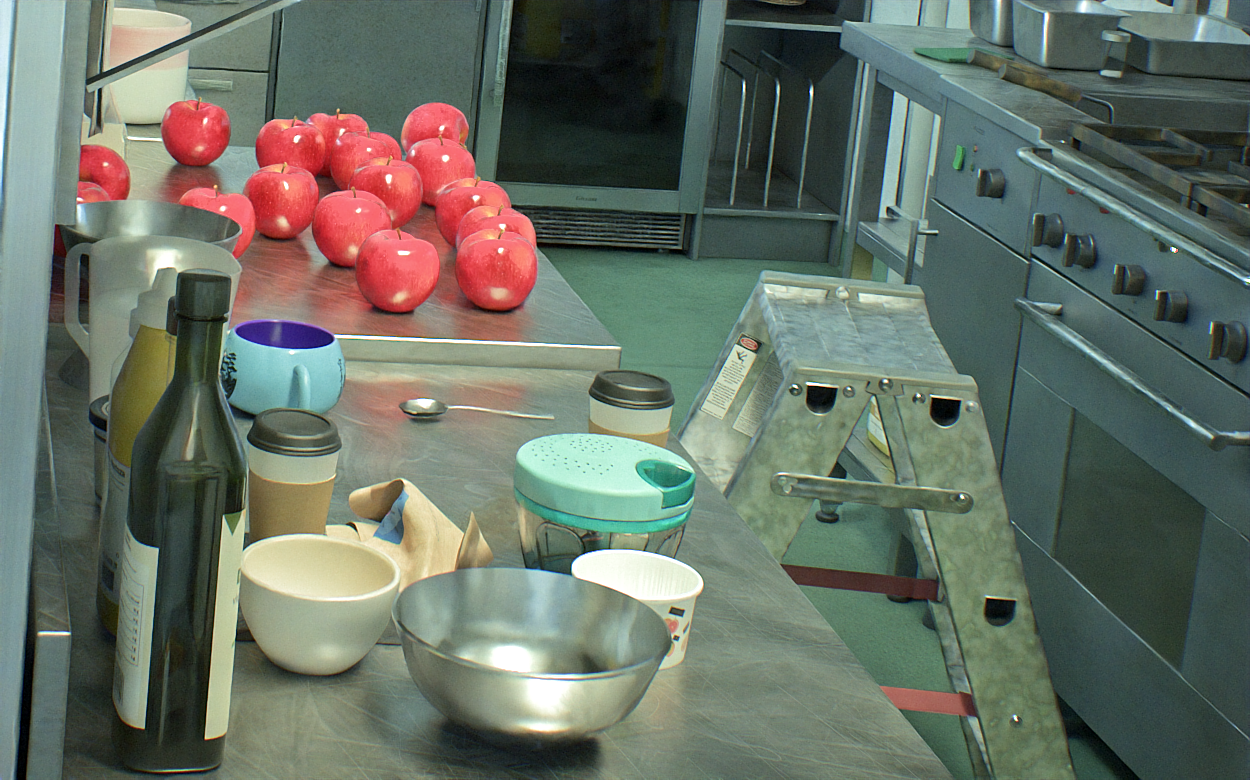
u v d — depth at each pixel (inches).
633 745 63.84
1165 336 132.69
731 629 71.80
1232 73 171.06
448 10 250.00
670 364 222.29
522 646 67.06
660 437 79.09
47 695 57.80
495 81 249.64
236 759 61.13
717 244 261.17
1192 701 127.71
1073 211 144.13
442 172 114.04
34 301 56.09
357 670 66.81
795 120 275.66
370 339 94.26
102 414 76.42
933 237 163.77
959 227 159.78
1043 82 152.94
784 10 264.73
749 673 68.88
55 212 55.90
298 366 85.03
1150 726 131.81
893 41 175.10
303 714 63.90
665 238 263.48
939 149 163.66
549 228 258.96
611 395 78.73
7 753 57.90
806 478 114.45
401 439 85.48
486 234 99.53
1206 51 170.27
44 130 55.43
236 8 246.79
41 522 64.11
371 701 65.01
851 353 119.18
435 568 72.67
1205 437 123.06
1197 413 128.92
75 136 57.60
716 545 78.26
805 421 114.17
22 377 56.36
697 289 248.21
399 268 96.42
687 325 235.15
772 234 261.88
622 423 78.67
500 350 95.09
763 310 127.09
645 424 78.68
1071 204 144.43
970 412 113.62
